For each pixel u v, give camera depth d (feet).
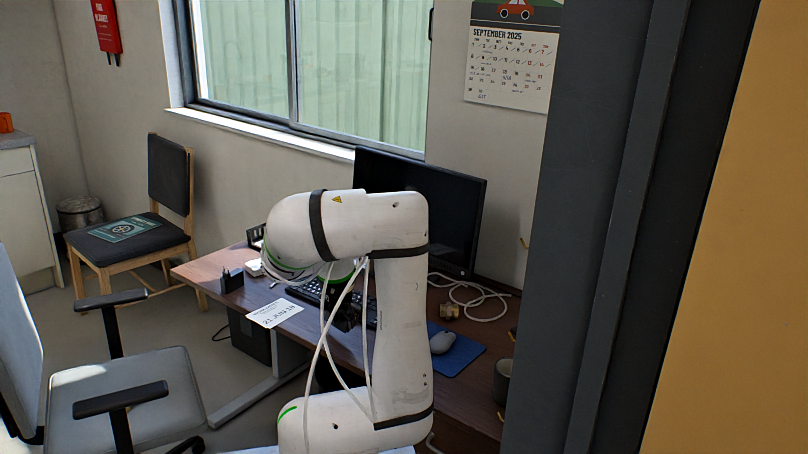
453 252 6.084
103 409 4.803
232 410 7.759
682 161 1.644
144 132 10.446
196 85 9.765
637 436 1.996
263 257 4.319
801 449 1.527
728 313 1.535
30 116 11.245
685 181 1.655
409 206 3.340
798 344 1.456
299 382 8.556
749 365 1.543
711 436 1.666
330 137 8.091
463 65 6.164
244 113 9.226
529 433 2.283
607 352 1.925
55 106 11.565
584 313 1.977
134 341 9.326
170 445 7.310
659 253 1.762
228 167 9.234
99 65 10.692
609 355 1.927
